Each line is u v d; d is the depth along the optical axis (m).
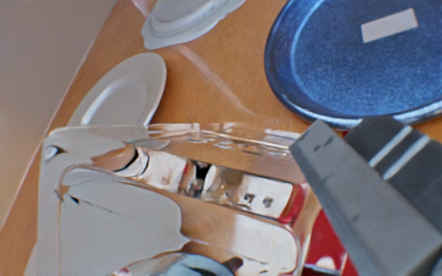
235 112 0.381
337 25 0.358
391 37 0.308
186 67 0.491
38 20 0.700
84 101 0.590
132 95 0.524
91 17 0.811
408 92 0.270
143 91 0.510
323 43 0.357
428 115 0.230
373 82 0.295
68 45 0.755
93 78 0.682
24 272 0.435
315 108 0.296
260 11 0.459
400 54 0.293
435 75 0.262
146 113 0.445
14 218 0.577
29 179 0.620
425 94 0.260
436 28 0.283
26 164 0.649
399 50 0.296
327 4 0.386
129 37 0.684
